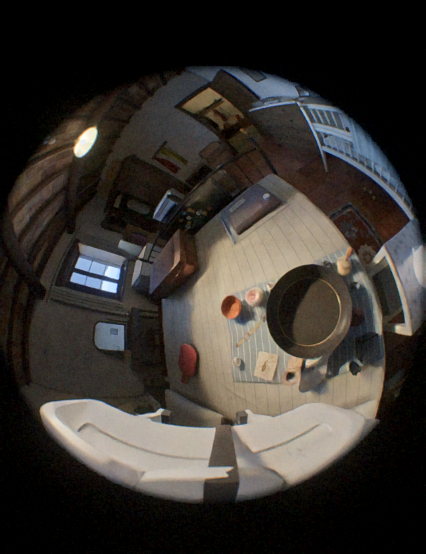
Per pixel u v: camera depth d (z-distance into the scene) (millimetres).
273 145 1221
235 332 611
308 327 361
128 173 1702
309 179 814
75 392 643
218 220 937
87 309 1516
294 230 484
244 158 1784
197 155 2047
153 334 1847
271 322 444
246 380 484
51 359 586
